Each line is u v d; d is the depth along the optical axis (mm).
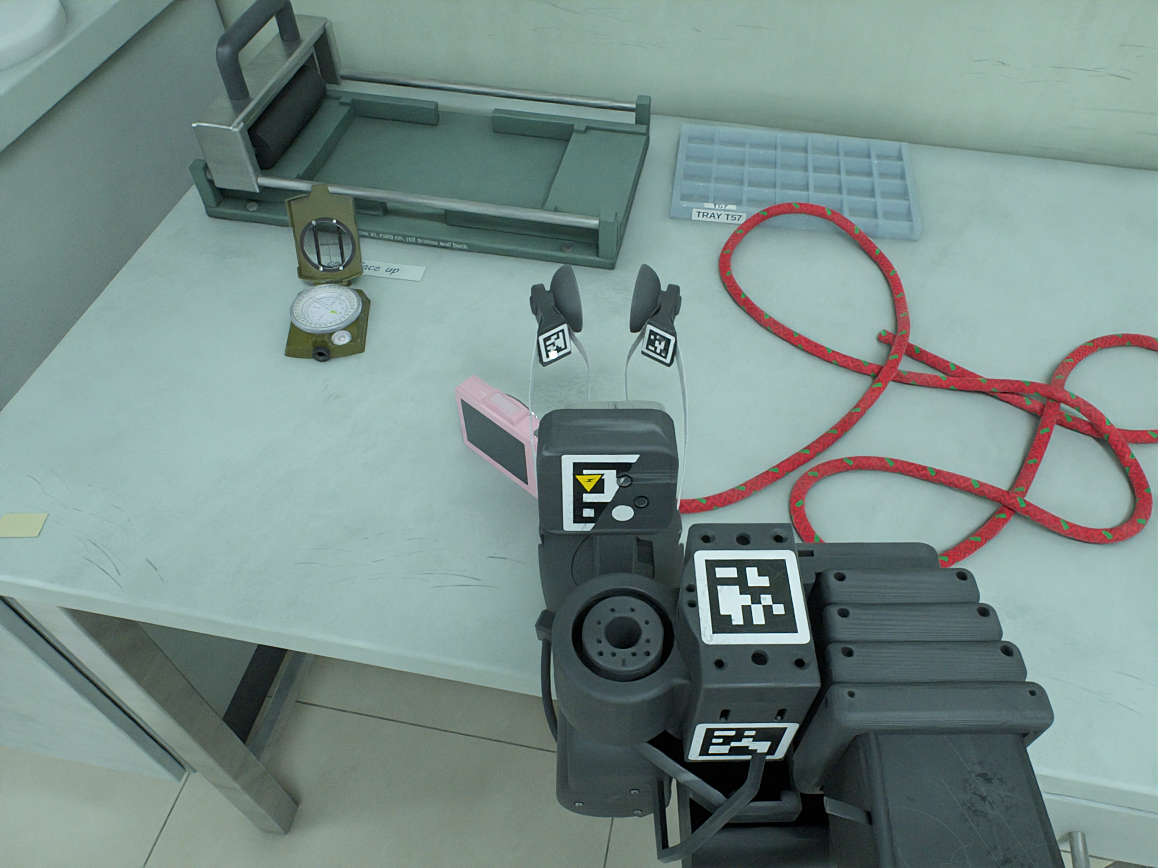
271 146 784
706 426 651
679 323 723
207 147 744
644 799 316
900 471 619
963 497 612
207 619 547
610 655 256
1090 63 817
